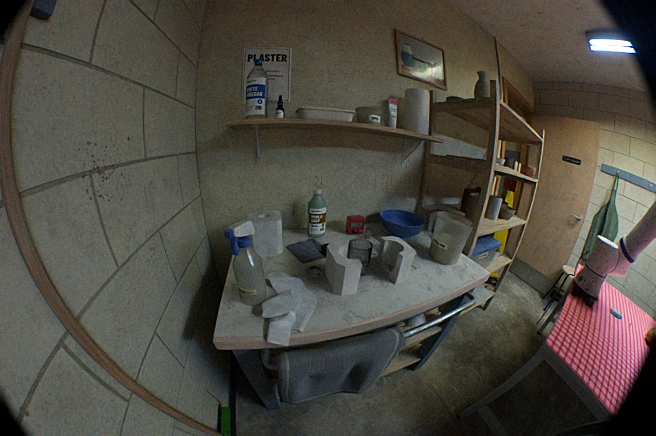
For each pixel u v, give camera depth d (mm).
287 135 798
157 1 184
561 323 261
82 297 144
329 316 452
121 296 244
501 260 1000
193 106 631
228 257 945
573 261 782
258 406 681
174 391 299
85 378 85
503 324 979
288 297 491
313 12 580
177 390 314
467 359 821
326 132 828
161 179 452
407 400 680
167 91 409
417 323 732
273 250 719
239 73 645
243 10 513
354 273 503
